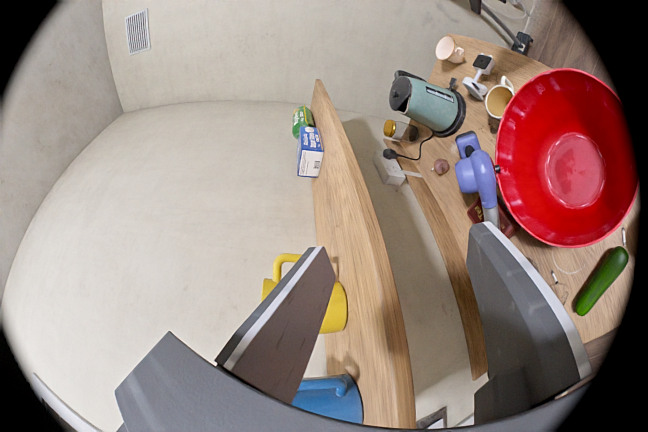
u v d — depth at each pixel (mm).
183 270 318
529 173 216
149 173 458
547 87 101
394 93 439
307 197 494
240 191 470
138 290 264
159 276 296
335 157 296
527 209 202
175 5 372
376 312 140
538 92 124
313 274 69
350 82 827
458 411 177
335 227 279
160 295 274
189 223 386
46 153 248
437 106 416
